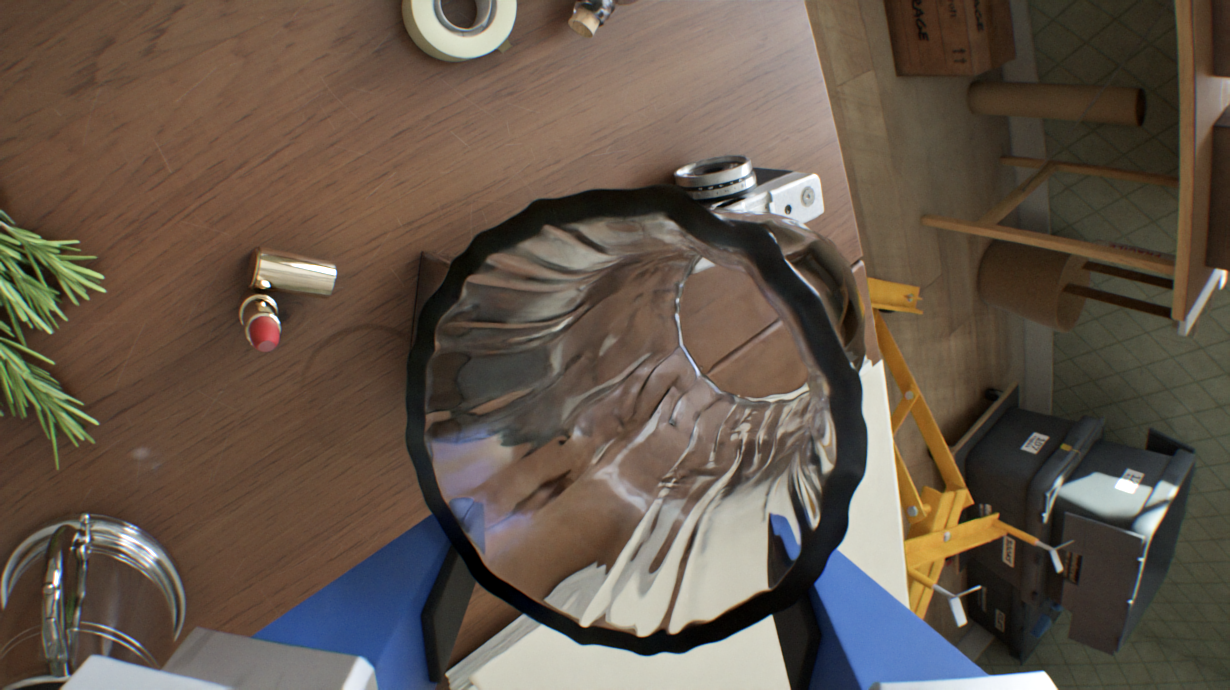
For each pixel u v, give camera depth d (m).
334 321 0.340
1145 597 1.896
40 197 0.246
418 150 0.339
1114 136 1.675
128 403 0.291
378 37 0.311
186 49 0.264
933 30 1.439
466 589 0.114
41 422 0.259
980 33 1.396
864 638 0.085
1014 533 1.440
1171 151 1.549
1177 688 2.228
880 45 1.543
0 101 0.224
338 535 0.370
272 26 0.283
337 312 0.339
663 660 0.510
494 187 0.368
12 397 0.257
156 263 0.283
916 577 1.161
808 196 0.408
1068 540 1.728
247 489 0.335
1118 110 1.426
